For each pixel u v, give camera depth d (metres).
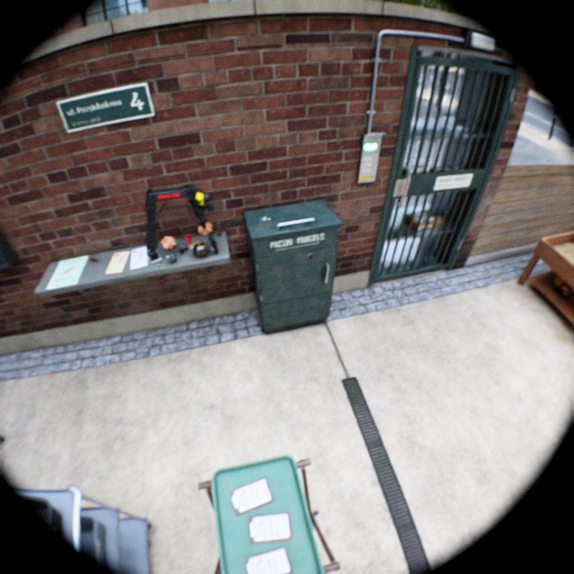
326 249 1.960
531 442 1.645
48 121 1.400
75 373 2.290
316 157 1.882
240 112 1.613
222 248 1.942
